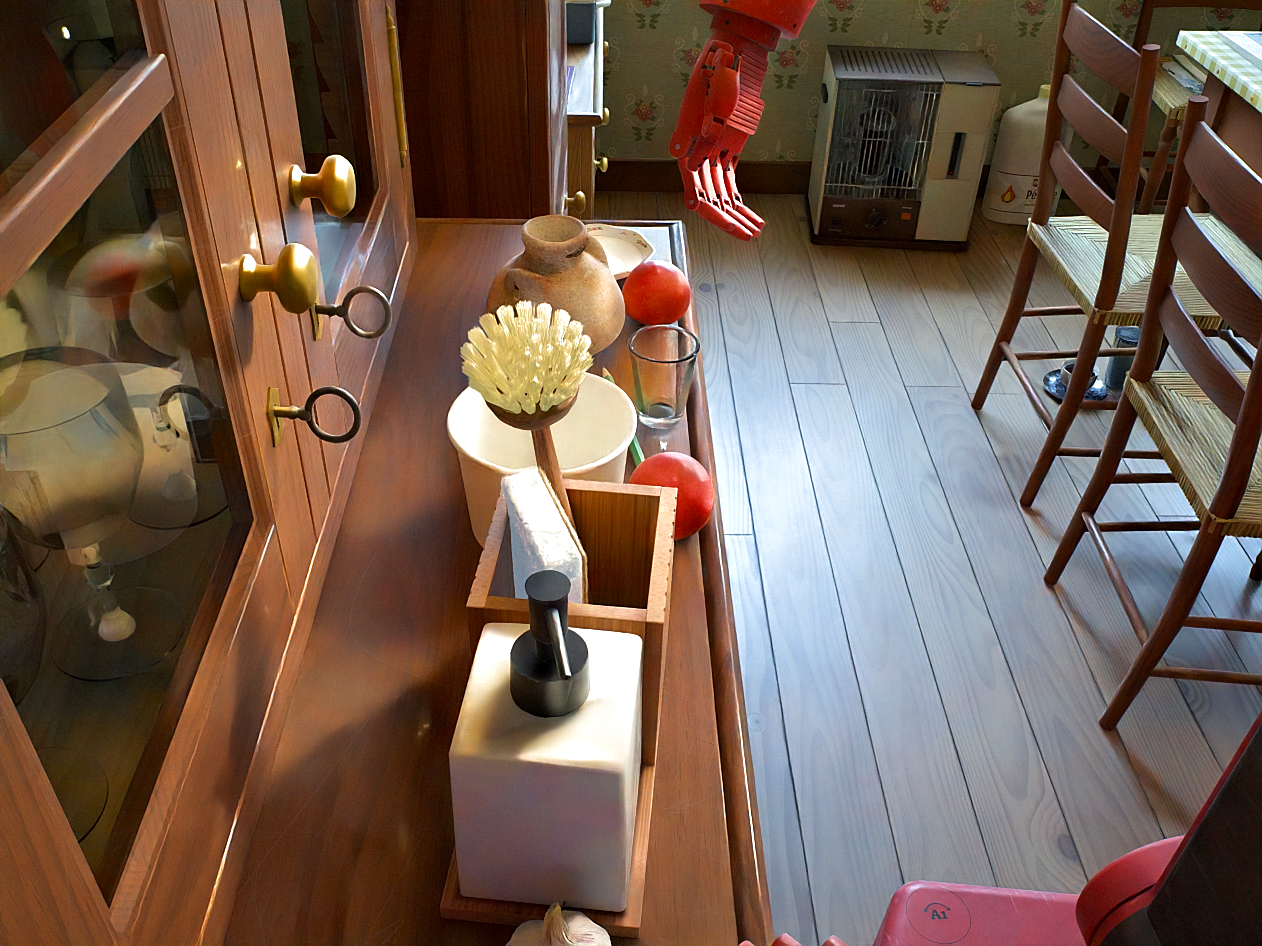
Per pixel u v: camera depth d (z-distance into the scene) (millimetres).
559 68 1644
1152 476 1961
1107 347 2778
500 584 565
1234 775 745
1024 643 1985
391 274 911
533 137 1200
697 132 876
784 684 1899
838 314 2873
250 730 548
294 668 628
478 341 560
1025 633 2004
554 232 880
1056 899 1175
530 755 463
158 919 433
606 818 476
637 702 506
